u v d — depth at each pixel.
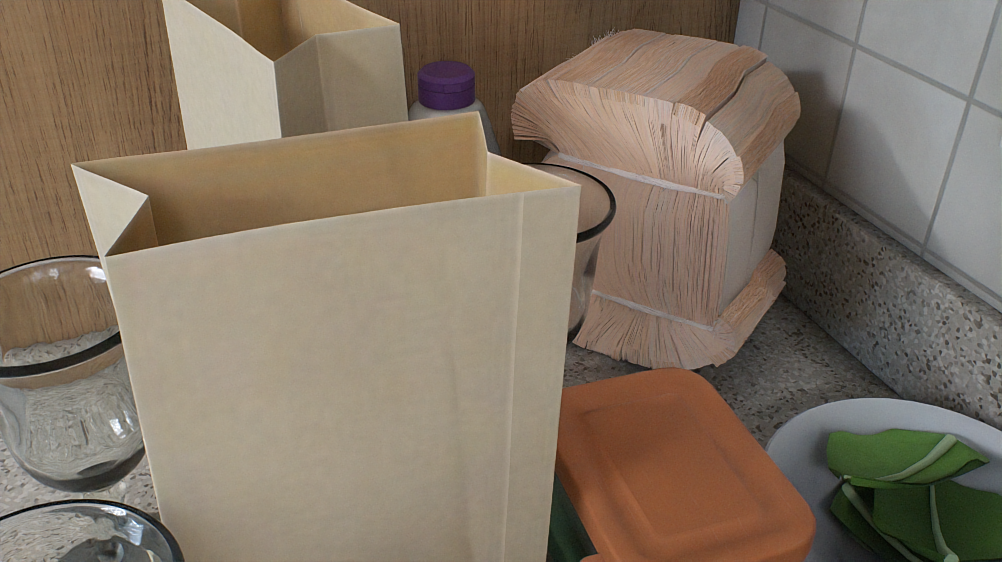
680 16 0.760
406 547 0.402
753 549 0.409
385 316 0.338
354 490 0.375
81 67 0.613
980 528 0.517
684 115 0.558
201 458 0.340
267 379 0.334
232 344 0.322
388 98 0.501
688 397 0.499
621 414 0.484
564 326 0.365
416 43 0.689
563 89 0.598
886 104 0.640
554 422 0.392
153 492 0.583
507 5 0.699
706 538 0.417
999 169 0.562
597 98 0.586
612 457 0.457
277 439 0.349
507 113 0.749
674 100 0.562
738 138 0.559
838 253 0.698
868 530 0.541
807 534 0.416
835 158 0.700
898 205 0.648
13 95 0.607
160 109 0.646
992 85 0.555
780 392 0.670
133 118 0.642
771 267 0.685
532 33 0.719
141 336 0.307
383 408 0.360
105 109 0.632
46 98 0.615
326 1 0.541
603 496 0.434
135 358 0.310
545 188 0.345
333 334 0.334
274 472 0.356
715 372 0.689
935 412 0.577
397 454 0.373
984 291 0.591
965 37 0.567
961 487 0.555
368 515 0.384
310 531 0.378
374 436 0.365
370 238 0.320
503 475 0.398
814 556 0.520
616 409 0.488
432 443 0.376
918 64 0.606
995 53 0.549
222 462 0.345
